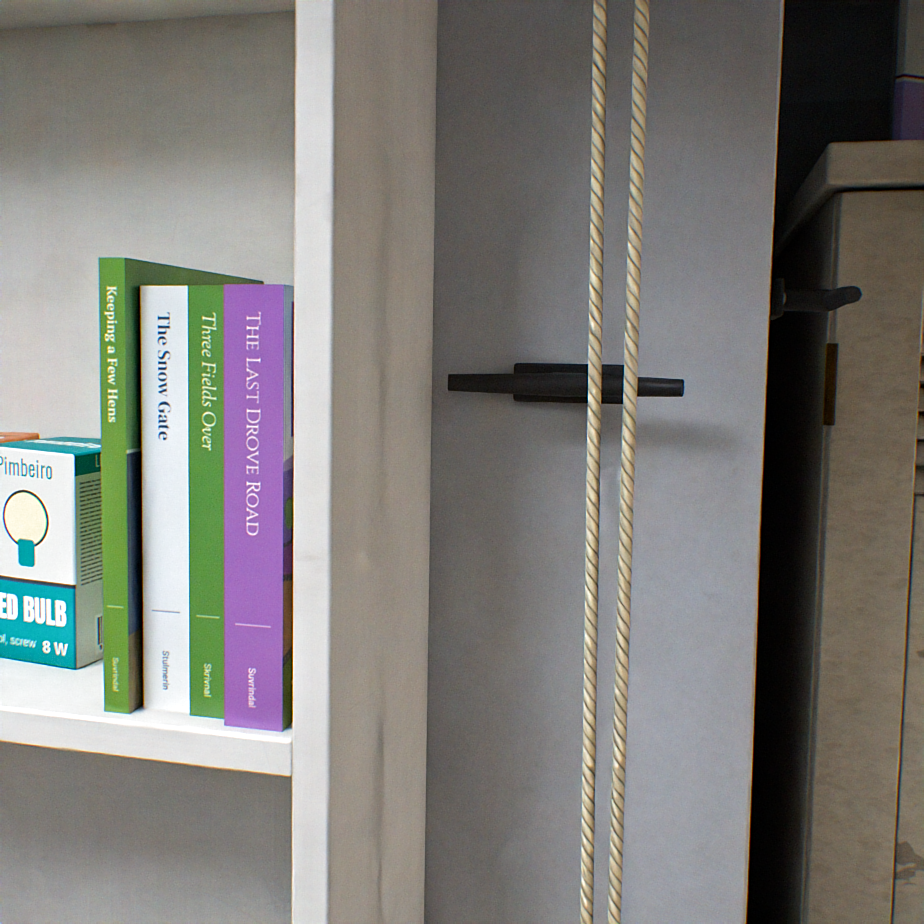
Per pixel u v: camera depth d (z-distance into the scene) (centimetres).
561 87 55.9
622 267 55.9
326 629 43.0
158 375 46.1
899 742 74.9
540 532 58.1
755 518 55.4
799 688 85.3
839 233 73.3
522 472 58.0
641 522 56.7
